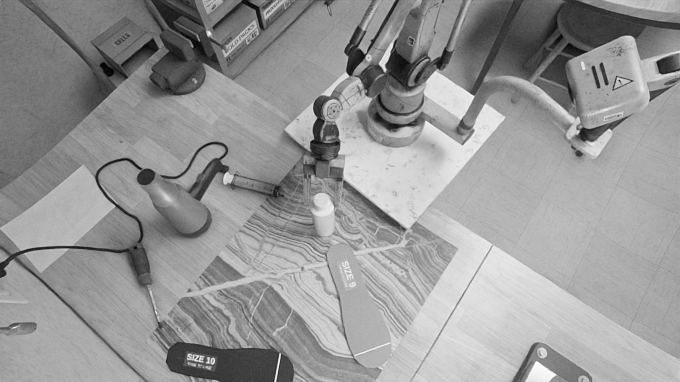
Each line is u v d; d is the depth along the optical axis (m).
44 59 1.569
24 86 1.569
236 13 1.905
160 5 1.862
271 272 0.839
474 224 1.815
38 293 0.791
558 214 1.826
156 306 0.818
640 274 1.712
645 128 1.991
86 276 0.843
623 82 0.427
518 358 0.766
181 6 1.662
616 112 0.440
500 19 2.287
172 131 0.976
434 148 0.906
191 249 0.862
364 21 0.620
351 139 0.920
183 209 0.751
